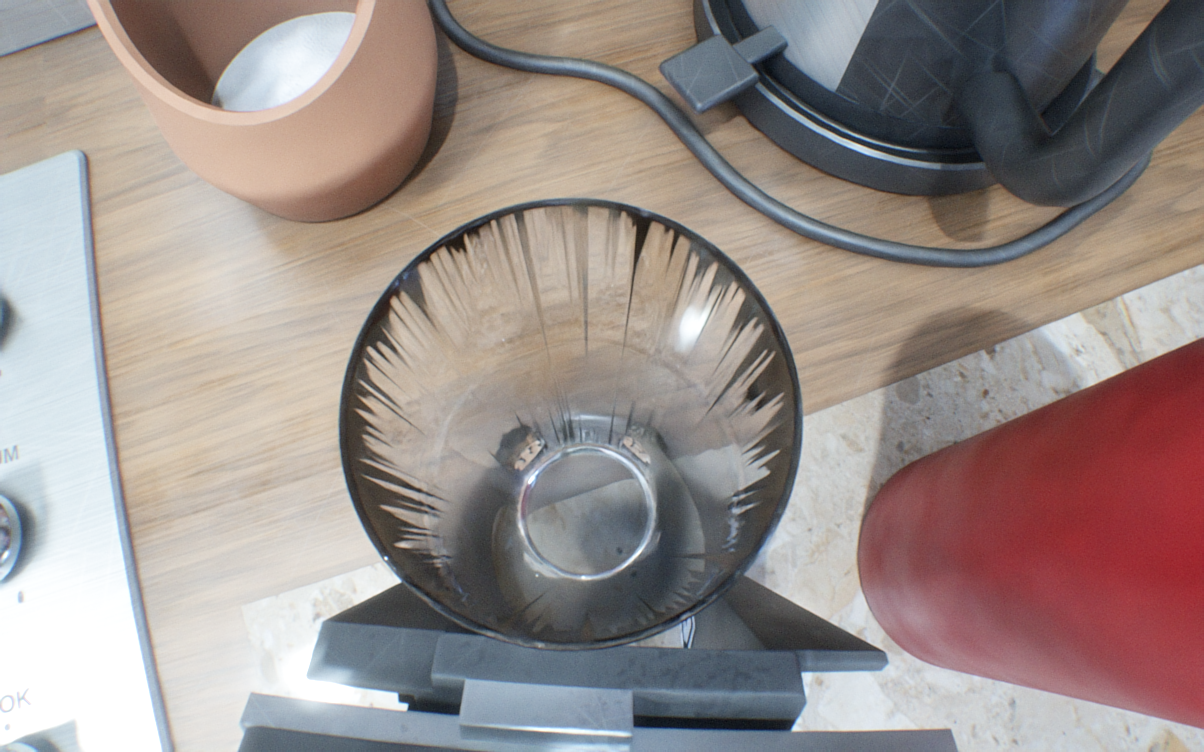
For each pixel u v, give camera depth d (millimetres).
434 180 290
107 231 284
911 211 287
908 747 93
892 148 274
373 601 118
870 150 266
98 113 302
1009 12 205
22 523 244
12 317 268
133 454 257
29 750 215
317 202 253
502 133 296
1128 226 287
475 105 300
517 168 291
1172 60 146
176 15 242
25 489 248
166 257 280
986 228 285
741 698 95
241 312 273
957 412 261
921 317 273
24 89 307
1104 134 171
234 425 260
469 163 292
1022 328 272
